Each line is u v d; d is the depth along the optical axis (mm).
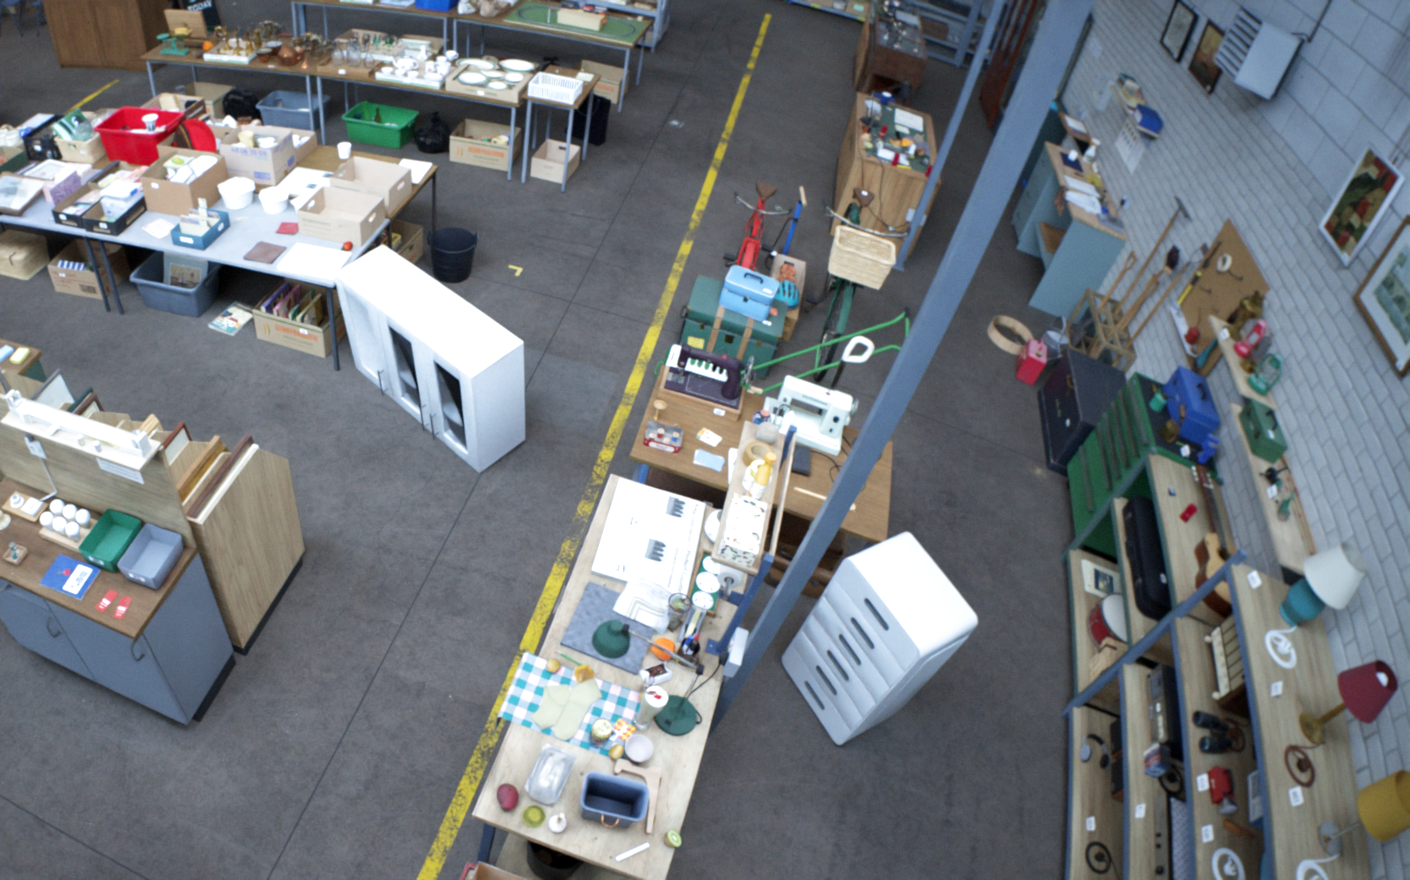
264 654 4027
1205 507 3328
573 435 4852
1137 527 3560
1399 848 1749
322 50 6484
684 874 3386
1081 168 5625
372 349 4810
